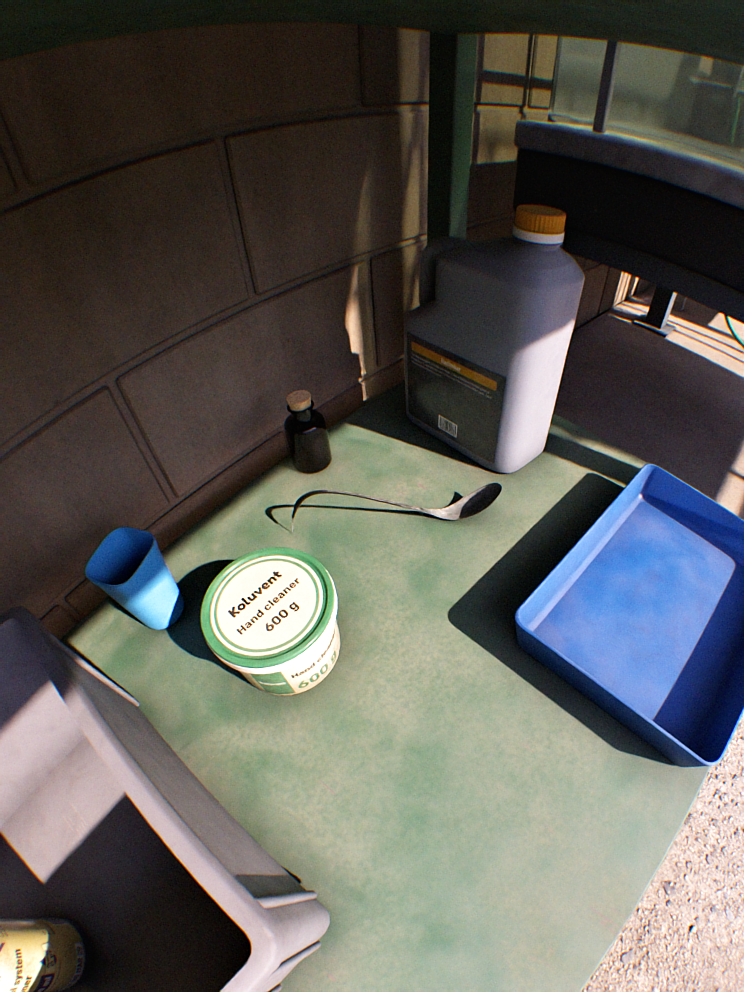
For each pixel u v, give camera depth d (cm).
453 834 35.8
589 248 56.4
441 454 58.7
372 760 38.8
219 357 49.4
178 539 51.0
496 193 65.3
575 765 38.8
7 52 11.1
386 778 38.1
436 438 60.4
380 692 42.1
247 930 17.8
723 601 47.5
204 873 19.0
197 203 35.0
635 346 122.2
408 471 56.9
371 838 35.4
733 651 44.3
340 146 41.2
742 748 61.4
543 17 19.6
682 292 52.8
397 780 38.0
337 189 45.3
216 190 35.4
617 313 134.7
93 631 44.4
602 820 36.3
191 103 27.1
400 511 53.4
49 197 24.5
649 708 41.1
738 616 46.5
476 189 61.5
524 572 49.3
